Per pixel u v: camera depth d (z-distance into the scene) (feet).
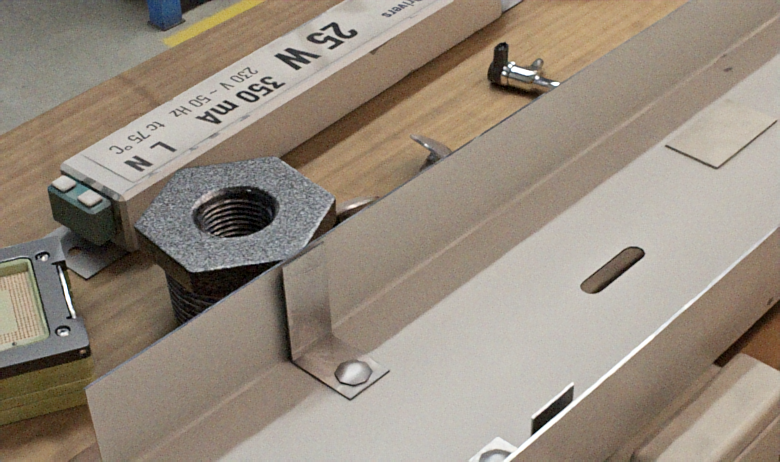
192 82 1.607
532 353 0.997
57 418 1.176
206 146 1.378
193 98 1.445
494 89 1.567
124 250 1.355
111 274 1.330
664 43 1.228
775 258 0.987
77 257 1.349
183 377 0.930
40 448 1.148
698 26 1.262
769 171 1.163
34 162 1.489
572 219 1.121
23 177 1.467
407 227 1.050
